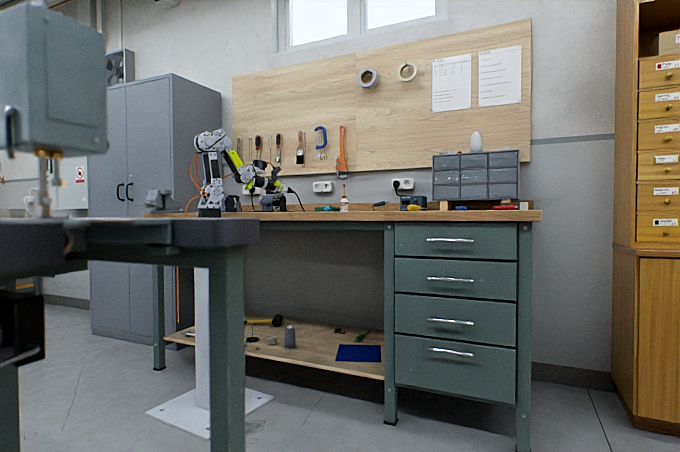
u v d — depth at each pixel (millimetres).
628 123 1636
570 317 1973
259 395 1841
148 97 2549
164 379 2078
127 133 2644
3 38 462
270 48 2695
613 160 1879
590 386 1943
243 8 2784
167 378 2090
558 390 1930
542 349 2030
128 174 2650
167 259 637
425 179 2265
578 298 1956
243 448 615
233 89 2798
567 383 1986
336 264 2523
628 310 1613
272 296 2742
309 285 2613
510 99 2030
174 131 2476
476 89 2102
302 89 2557
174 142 2477
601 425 1608
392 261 1595
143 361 2336
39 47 449
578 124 1936
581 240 1944
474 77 2105
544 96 1996
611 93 1876
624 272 1678
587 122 1920
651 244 1566
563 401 1816
